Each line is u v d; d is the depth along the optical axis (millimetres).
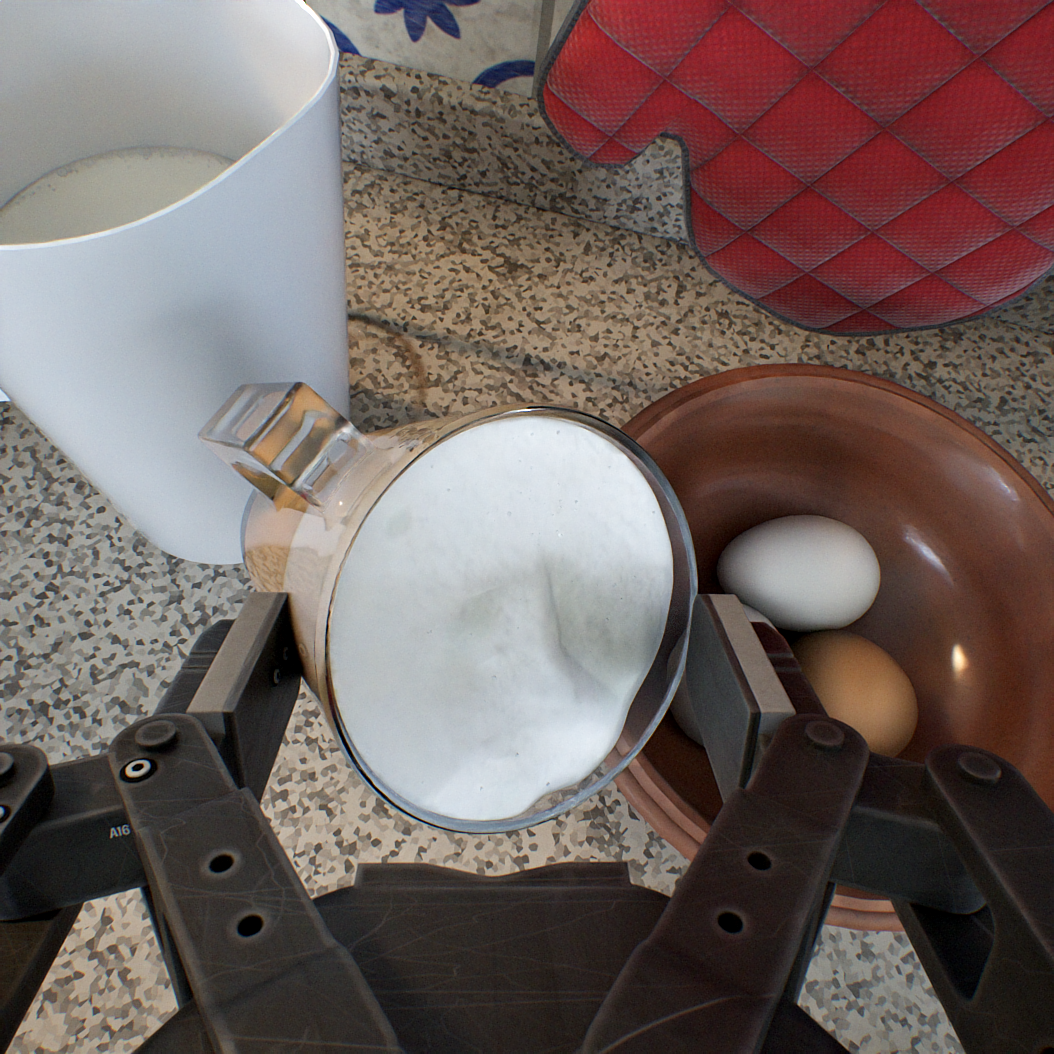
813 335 384
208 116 239
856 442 304
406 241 385
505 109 354
